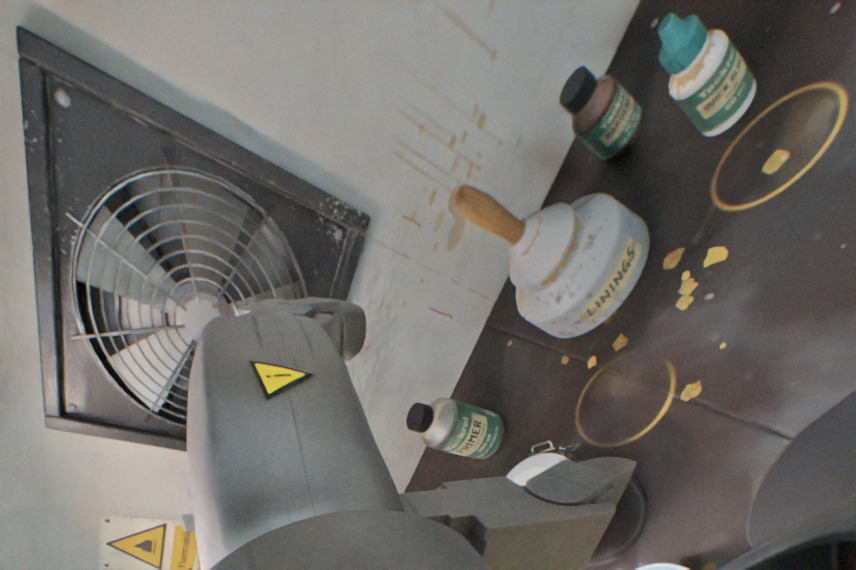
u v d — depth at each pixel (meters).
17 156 0.339
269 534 0.053
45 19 0.302
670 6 0.384
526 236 0.379
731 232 0.337
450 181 0.451
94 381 0.458
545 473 0.107
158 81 0.339
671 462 0.367
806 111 0.302
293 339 0.087
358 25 0.356
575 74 0.373
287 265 0.496
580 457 0.442
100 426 0.476
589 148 0.417
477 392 0.579
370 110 0.393
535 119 0.441
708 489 0.343
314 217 0.430
